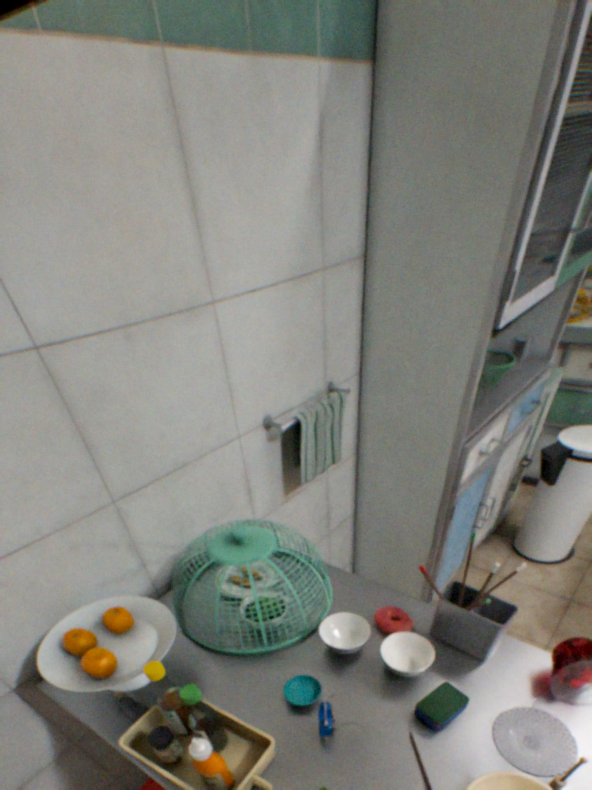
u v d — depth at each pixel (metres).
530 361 1.741
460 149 0.940
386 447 1.460
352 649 0.853
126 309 0.736
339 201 1.007
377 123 0.988
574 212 1.174
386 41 0.915
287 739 0.776
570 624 1.982
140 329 0.765
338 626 0.925
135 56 0.635
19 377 0.659
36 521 0.760
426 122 0.946
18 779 0.980
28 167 0.591
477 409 1.455
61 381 0.702
